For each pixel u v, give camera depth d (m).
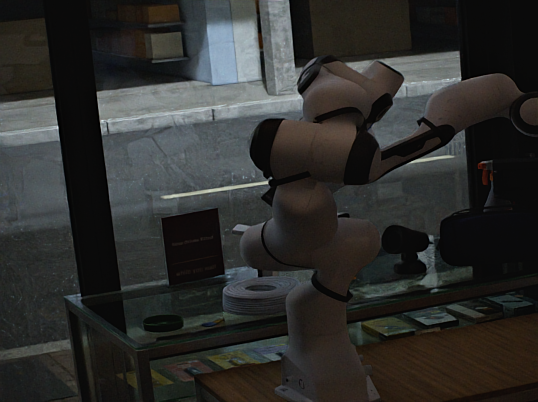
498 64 3.779
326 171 2.342
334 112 2.378
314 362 2.624
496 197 3.427
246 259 2.629
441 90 2.996
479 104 2.954
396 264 3.286
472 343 2.929
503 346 2.892
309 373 2.614
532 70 3.758
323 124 2.372
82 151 3.392
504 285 3.165
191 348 2.876
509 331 2.993
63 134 3.372
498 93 2.950
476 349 2.886
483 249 3.251
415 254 3.259
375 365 2.830
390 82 2.756
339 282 2.621
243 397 2.690
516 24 3.693
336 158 2.329
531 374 2.703
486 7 3.750
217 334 2.893
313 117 2.390
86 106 3.373
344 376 2.601
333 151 2.329
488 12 3.755
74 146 3.381
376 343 2.977
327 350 2.639
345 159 2.328
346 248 2.595
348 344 2.669
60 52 3.319
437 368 2.783
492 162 3.424
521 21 3.698
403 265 3.266
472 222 3.246
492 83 2.956
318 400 2.595
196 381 2.836
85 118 3.378
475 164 3.862
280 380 2.777
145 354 2.835
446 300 3.108
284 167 2.360
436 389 2.659
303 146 2.336
